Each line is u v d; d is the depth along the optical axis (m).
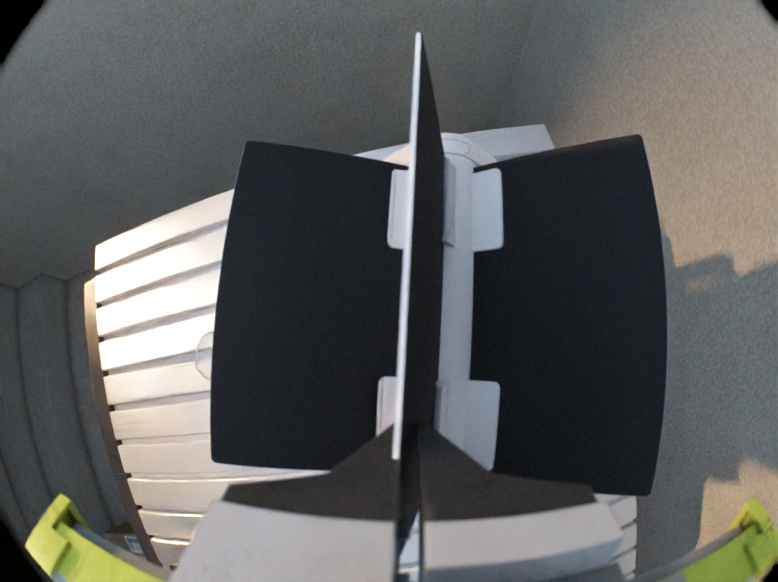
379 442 0.104
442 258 0.202
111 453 0.343
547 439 0.169
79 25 0.281
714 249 0.355
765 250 0.260
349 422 0.196
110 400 0.351
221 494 0.334
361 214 0.214
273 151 0.201
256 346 0.185
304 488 0.073
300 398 0.189
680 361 0.465
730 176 0.292
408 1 0.532
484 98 0.895
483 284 0.208
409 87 0.802
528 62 0.707
